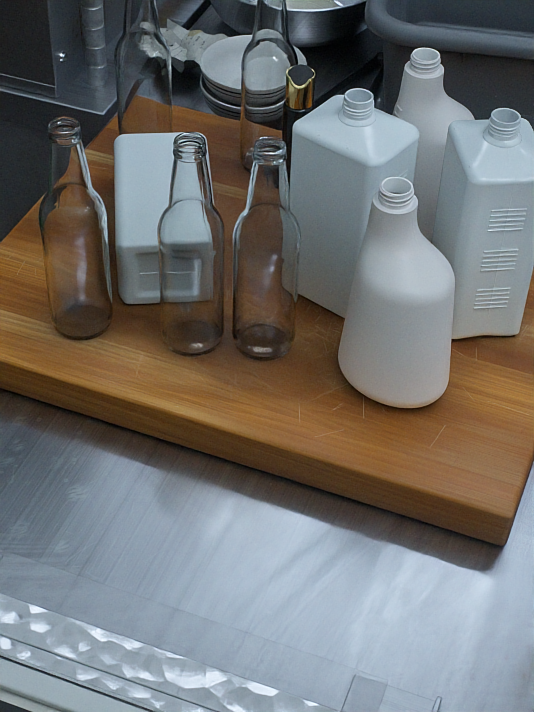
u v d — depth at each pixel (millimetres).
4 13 1450
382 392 1060
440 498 1014
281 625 966
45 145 1552
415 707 800
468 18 1630
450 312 1023
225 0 1556
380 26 1313
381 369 1046
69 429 1109
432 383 1054
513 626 971
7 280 1190
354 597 986
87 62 1509
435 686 930
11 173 1604
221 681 715
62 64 1492
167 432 1091
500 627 970
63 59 1481
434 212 1205
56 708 706
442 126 1153
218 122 1397
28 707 709
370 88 1504
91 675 717
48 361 1111
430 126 1150
